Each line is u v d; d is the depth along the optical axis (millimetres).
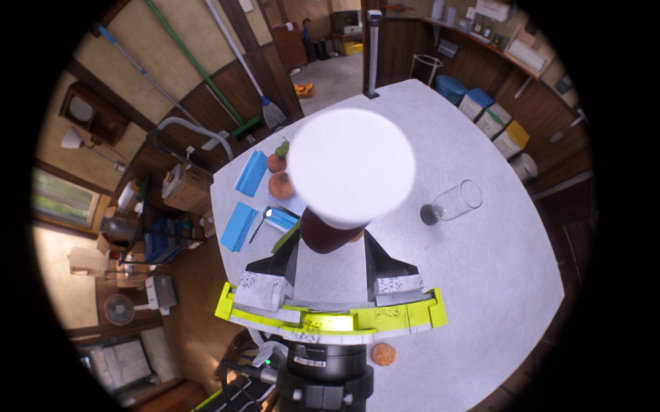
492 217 290
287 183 328
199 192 1110
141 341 970
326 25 1679
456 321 229
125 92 334
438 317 66
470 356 157
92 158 365
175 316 1094
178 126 791
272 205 478
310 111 1617
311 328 64
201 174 1189
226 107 915
